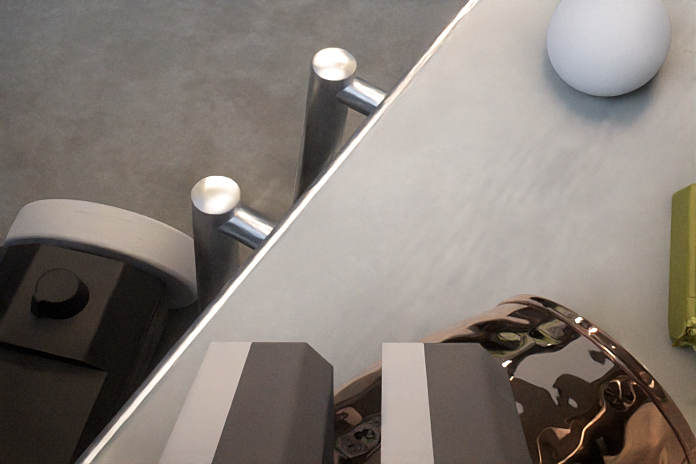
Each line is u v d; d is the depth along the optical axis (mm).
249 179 1410
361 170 438
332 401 90
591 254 425
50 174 1392
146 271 1172
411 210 430
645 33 438
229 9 1558
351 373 392
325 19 1561
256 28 1543
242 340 396
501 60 473
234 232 552
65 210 1165
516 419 81
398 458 72
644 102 467
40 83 1466
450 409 79
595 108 463
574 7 447
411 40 1552
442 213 430
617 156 451
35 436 1036
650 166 450
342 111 626
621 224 434
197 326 409
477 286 414
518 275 418
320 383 87
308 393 83
